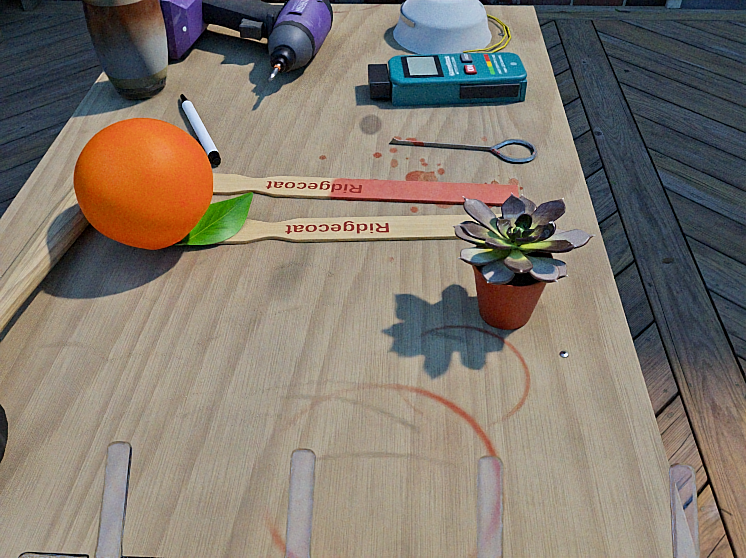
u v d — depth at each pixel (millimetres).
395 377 480
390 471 427
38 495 418
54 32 2794
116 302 535
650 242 1833
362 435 446
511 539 395
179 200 515
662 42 2686
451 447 439
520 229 469
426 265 563
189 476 426
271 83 785
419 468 429
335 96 762
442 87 734
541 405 462
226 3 822
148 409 462
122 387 476
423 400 466
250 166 666
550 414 457
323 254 573
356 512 408
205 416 458
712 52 2627
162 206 509
